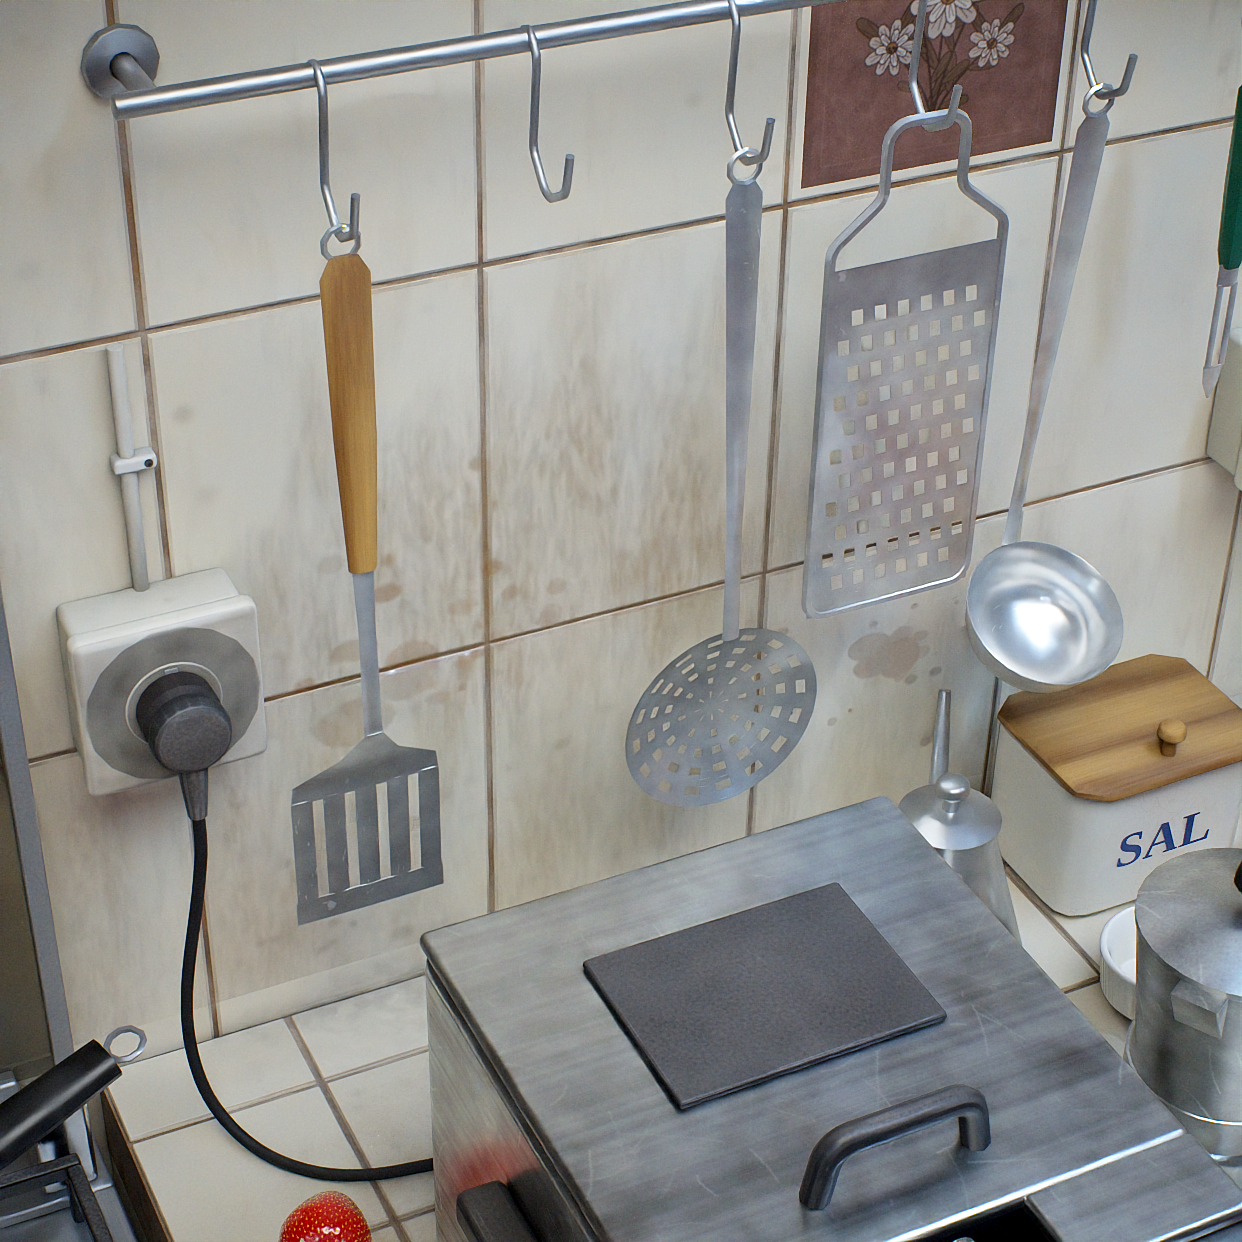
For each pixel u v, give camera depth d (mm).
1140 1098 954
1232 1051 1065
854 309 1106
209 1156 1191
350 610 1157
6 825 1136
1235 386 1313
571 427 1158
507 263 1096
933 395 1153
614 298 1130
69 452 1049
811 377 1205
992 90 1161
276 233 1037
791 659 1301
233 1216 1160
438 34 1021
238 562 1116
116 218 1001
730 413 1101
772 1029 977
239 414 1075
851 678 1328
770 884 1055
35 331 1012
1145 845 1326
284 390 1079
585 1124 939
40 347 1017
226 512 1099
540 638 1218
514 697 1230
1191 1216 905
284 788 1197
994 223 1204
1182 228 1261
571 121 1071
